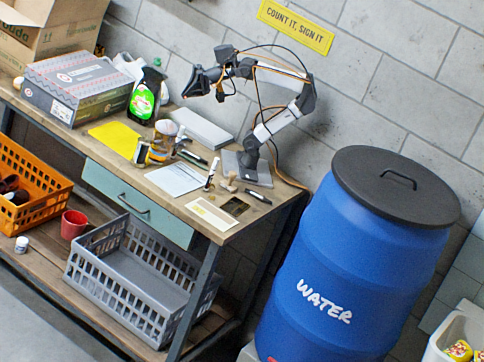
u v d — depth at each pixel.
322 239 2.907
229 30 3.447
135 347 3.353
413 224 2.761
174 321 3.355
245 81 3.472
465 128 3.058
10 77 3.398
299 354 3.061
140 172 3.130
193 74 3.194
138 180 3.081
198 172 3.263
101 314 3.445
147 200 3.081
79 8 3.365
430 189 2.989
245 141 3.305
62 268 3.600
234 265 3.750
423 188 2.978
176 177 3.169
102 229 3.593
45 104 3.245
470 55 2.980
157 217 3.079
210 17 3.476
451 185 3.142
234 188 3.216
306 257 2.975
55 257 3.644
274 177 3.421
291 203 3.445
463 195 3.129
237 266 3.743
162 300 3.625
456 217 2.876
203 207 3.067
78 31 3.463
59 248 3.701
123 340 3.363
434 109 3.098
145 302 3.330
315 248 2.923
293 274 3.038
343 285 2.893
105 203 4.042
